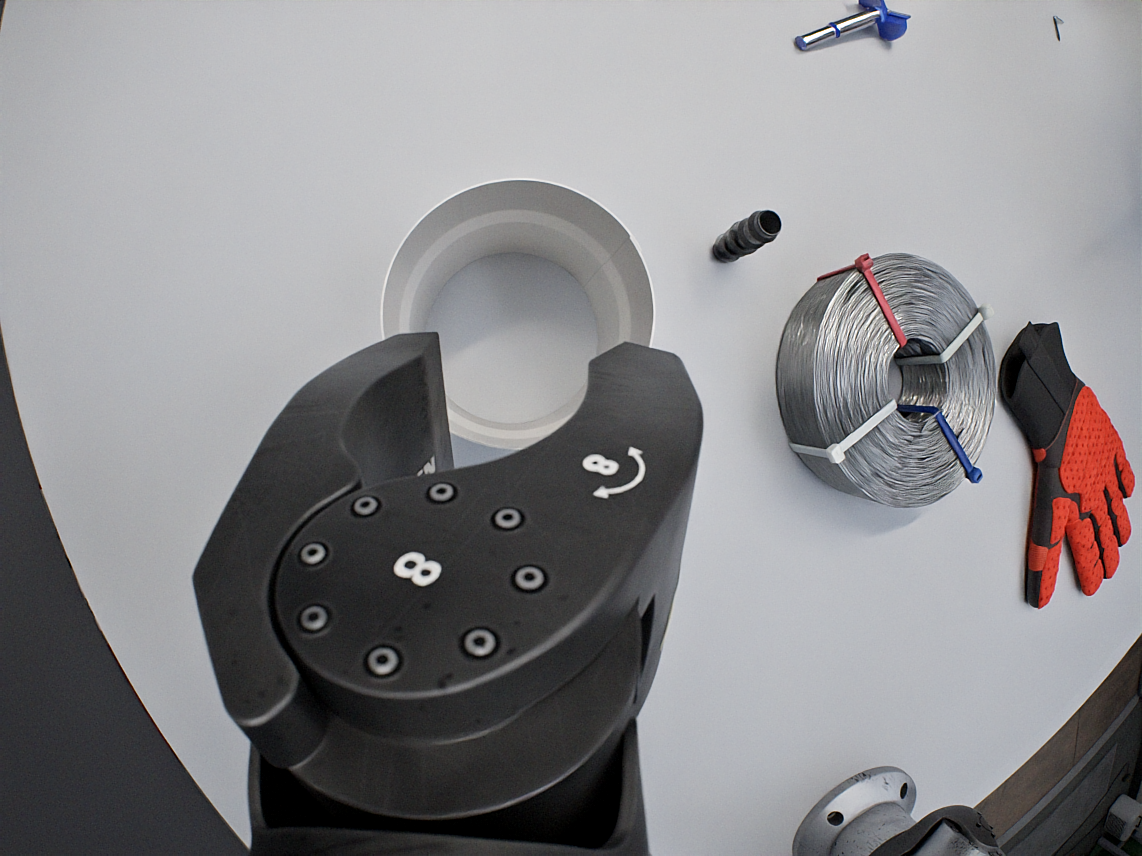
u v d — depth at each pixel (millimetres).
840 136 315
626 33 296
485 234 251
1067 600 362
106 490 272
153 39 257
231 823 288
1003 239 335
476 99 288
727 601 319
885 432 277
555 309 299
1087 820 1450
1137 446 369
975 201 330
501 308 296
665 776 321
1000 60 332
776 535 320
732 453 314
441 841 56
